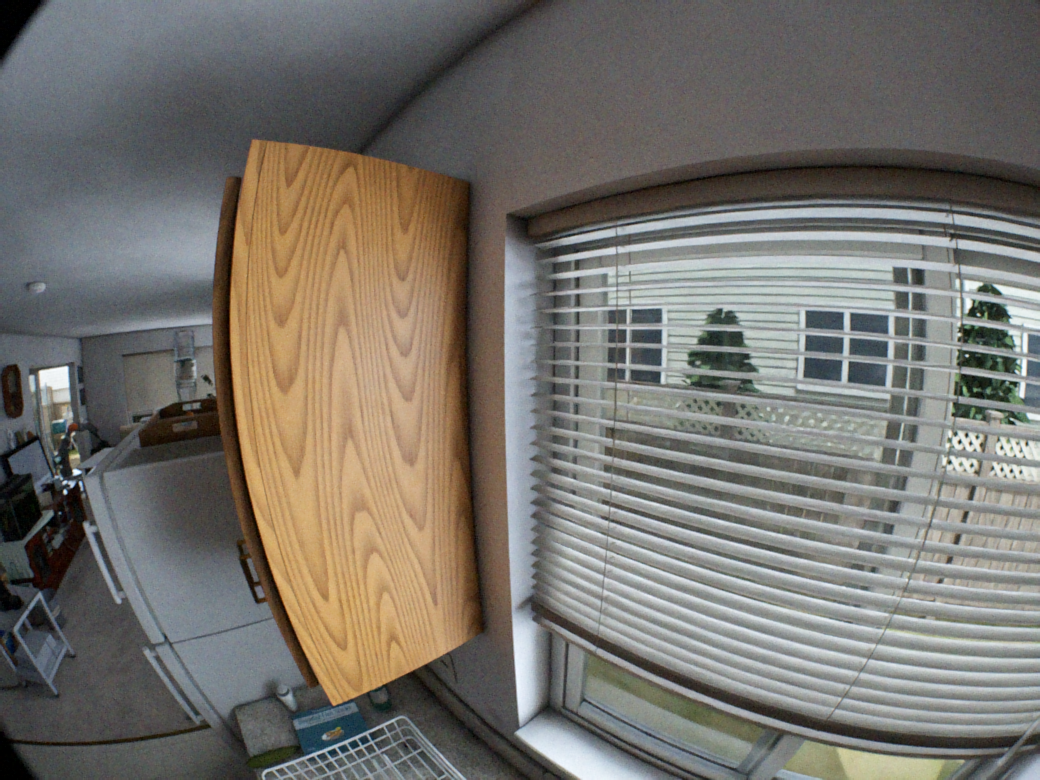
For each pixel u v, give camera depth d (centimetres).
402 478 43.9
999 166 8.0
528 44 35.9
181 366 85.1
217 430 76.3
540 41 34.5
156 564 46.7
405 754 58.6
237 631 61.0
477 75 43.4
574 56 31.7
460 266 47.0
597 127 31.8
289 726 56.1
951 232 18.2
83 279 84.4
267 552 30.8
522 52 36.8
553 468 54.3
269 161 26.2
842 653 22.0
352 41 35.8
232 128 47.6
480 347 48.0
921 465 22.1
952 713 10.7
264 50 29.9
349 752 50.5
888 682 18.2
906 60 10.1
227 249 27.0
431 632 48.4
